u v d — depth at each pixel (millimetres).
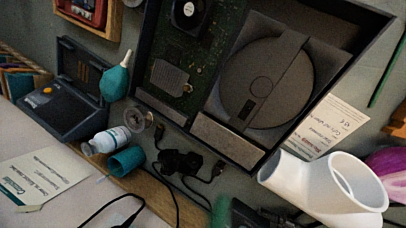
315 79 166
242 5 195
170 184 368
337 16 167
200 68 239
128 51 275
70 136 314
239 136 231
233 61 193
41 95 338
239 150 237
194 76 250
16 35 422
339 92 194
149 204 320
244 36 175
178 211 316
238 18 201
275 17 188
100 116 354
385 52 168
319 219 195
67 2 291
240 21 203
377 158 172
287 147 240
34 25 380
